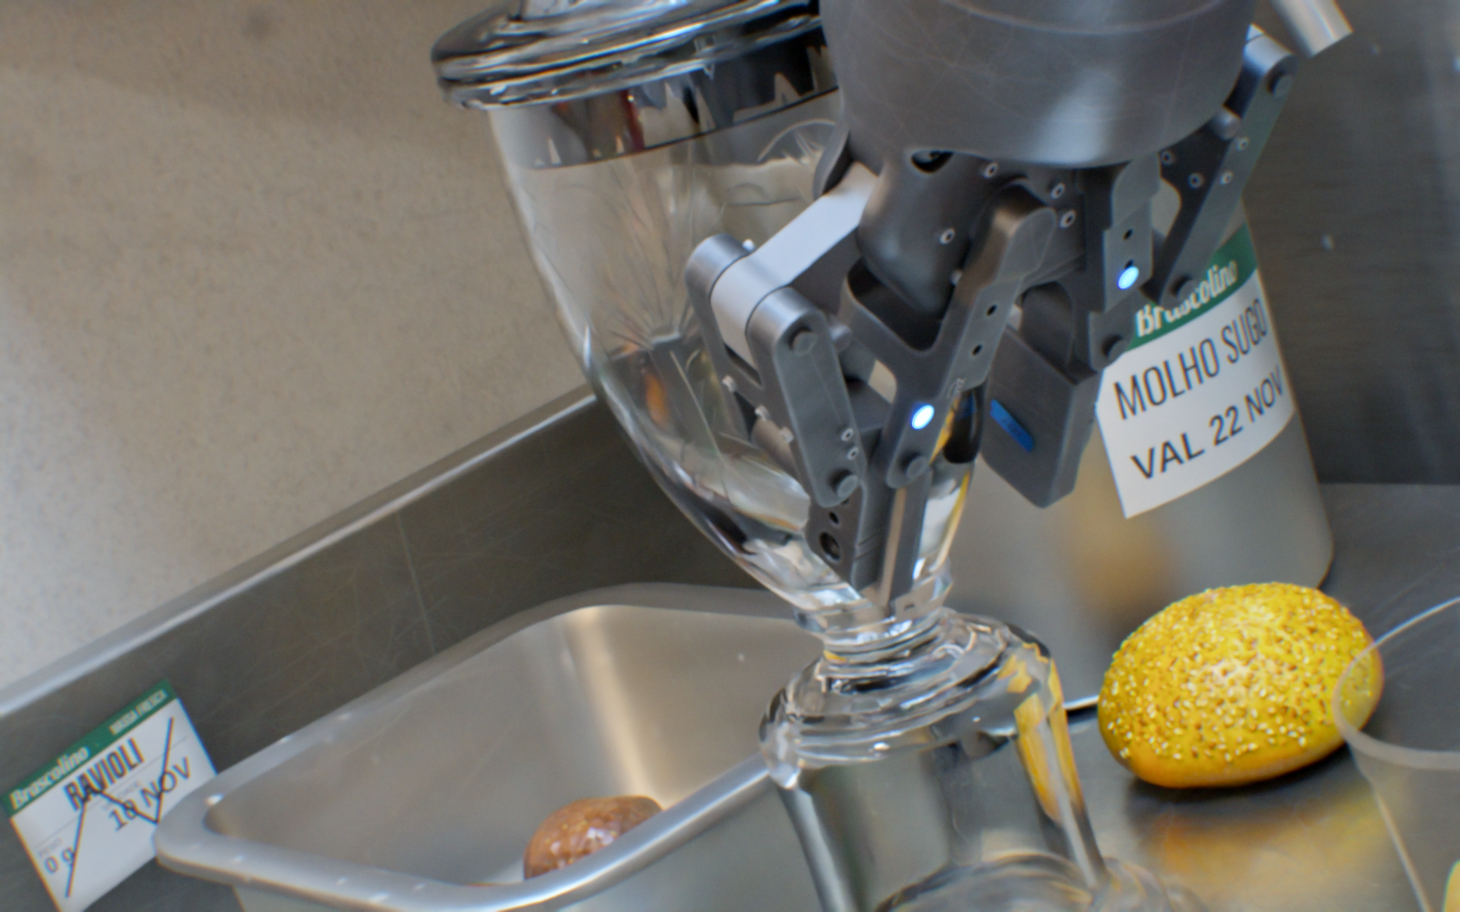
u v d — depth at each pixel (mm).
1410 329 1036
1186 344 889
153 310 948
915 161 581
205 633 930
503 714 900
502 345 1029
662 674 895
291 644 948
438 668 892
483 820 894
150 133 947
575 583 1014
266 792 855
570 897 720
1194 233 658
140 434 945
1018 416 684
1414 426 1051
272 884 777
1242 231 915
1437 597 907
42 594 925
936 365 617
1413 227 1019
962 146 570
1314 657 819
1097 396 683
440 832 886
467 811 891
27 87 921
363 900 748
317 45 983
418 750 883
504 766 899
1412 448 1055
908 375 623
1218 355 897
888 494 649
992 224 598
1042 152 567
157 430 949
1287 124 1039
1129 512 888
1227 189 656
